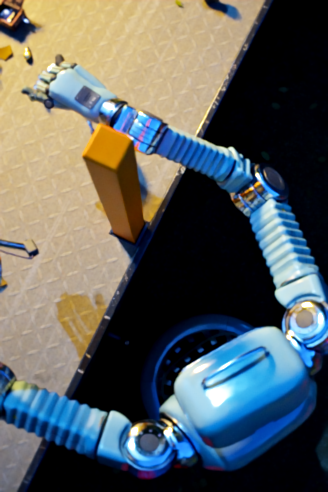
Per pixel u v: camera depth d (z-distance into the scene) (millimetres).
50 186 1466
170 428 1145
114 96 1232
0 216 1453
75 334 1420
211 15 1539
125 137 845
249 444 1091
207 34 1531
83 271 1440
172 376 1727
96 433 1138
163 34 1528
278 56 2560
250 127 2510
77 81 1218
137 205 1195
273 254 1280
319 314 1169
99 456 1130
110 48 1519
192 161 1255
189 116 1499
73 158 1477
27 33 1521
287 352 940
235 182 1317
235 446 1090
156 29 1530
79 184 1469
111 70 1511
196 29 1532
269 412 935
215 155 1269
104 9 1535
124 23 1530
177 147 1224
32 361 1408
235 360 911
